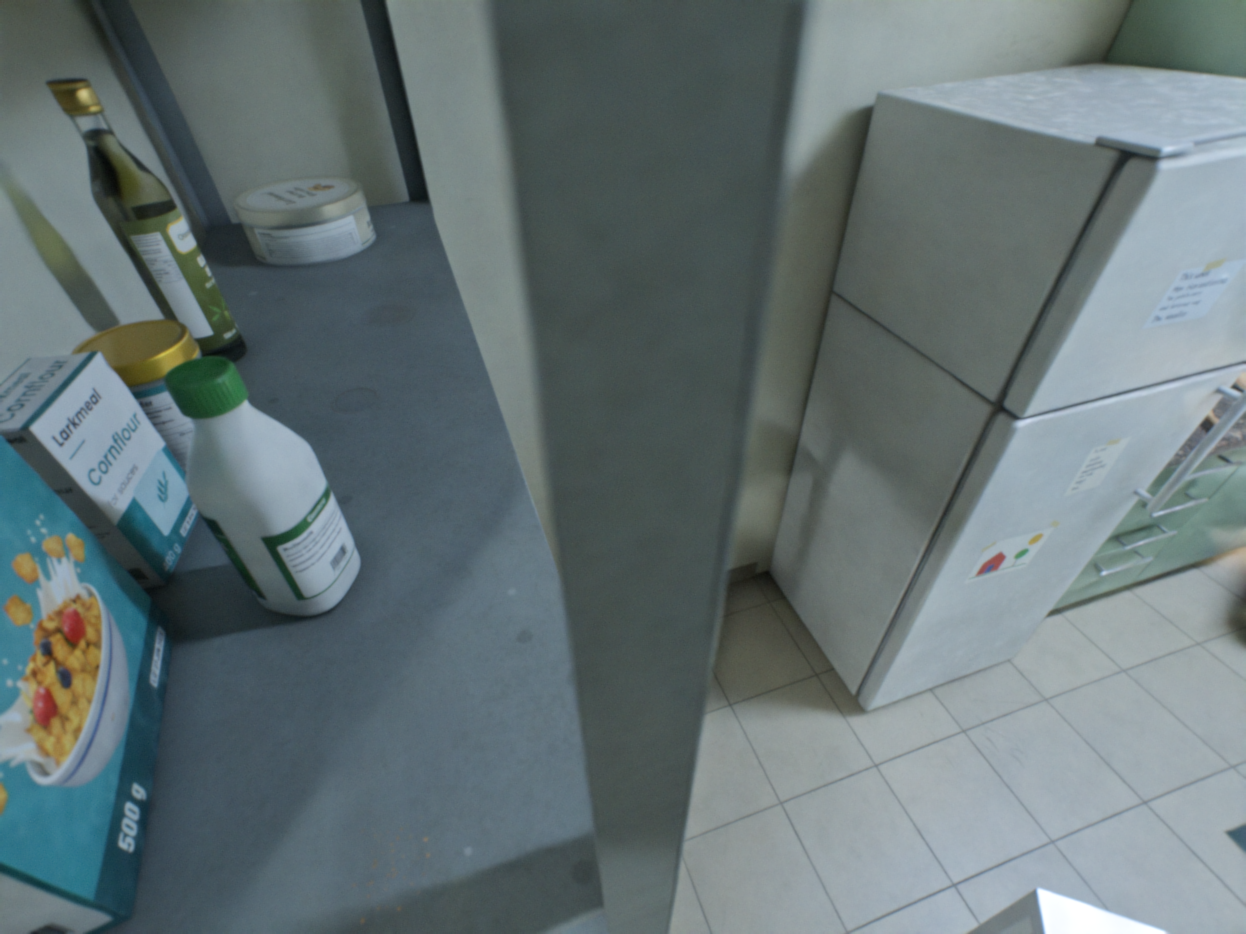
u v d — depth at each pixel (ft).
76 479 1.273
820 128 4.386
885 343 4.750
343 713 1.248
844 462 5.654
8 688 0.888
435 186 3.828
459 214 3.980
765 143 0.253
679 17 0.214
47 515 1.090
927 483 4.676
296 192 3.071
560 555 0.379
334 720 1.237
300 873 1.036
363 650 1.358
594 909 0.986
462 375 2.204
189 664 1.344
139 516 1.449
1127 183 2.934
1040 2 4.331
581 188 0.241
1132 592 7.569
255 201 2.977
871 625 5.857
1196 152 2.890
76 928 0.952
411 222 3.440
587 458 0.334
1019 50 4.503
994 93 4.012
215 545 1.610
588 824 1.079
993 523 4.543
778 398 6.012
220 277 2.934
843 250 4.956
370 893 1.011
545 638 1.370
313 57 3.250
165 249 1.998
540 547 1.574
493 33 0.201
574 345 0.286
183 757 1.191
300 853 1.059
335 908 0.997
